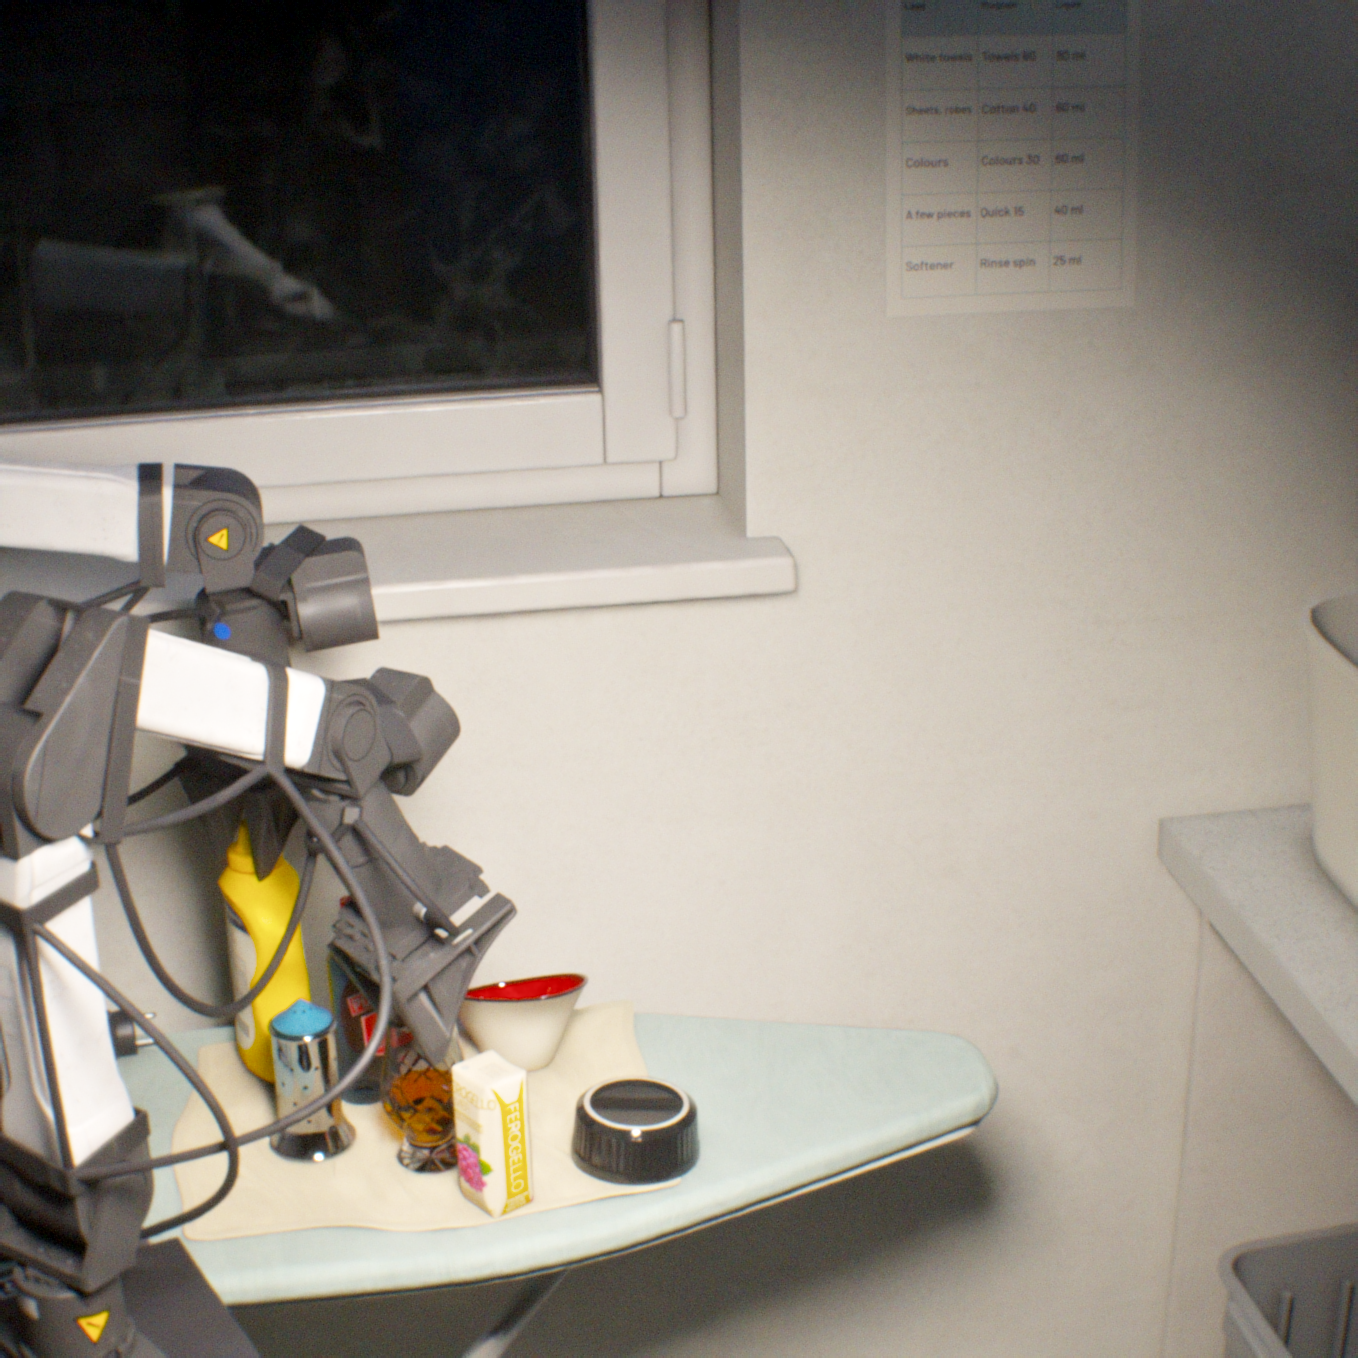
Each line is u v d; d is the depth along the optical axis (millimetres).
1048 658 1978
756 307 1840
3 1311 1374
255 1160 1604
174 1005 1971
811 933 2034
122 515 1540
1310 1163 2176
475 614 1892
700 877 2000
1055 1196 2168
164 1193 1566
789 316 1846
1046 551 1945
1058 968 2083
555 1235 1517
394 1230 1521
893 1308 2185
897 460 1899
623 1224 1531
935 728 1985
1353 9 1824
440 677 1906
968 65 1796
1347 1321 2147
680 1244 2124
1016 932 2063
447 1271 1495
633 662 1925
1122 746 2017
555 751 1942
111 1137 1290
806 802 1991
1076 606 1966
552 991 1760
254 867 1666
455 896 1510
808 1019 2062
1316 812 1925
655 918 2007
